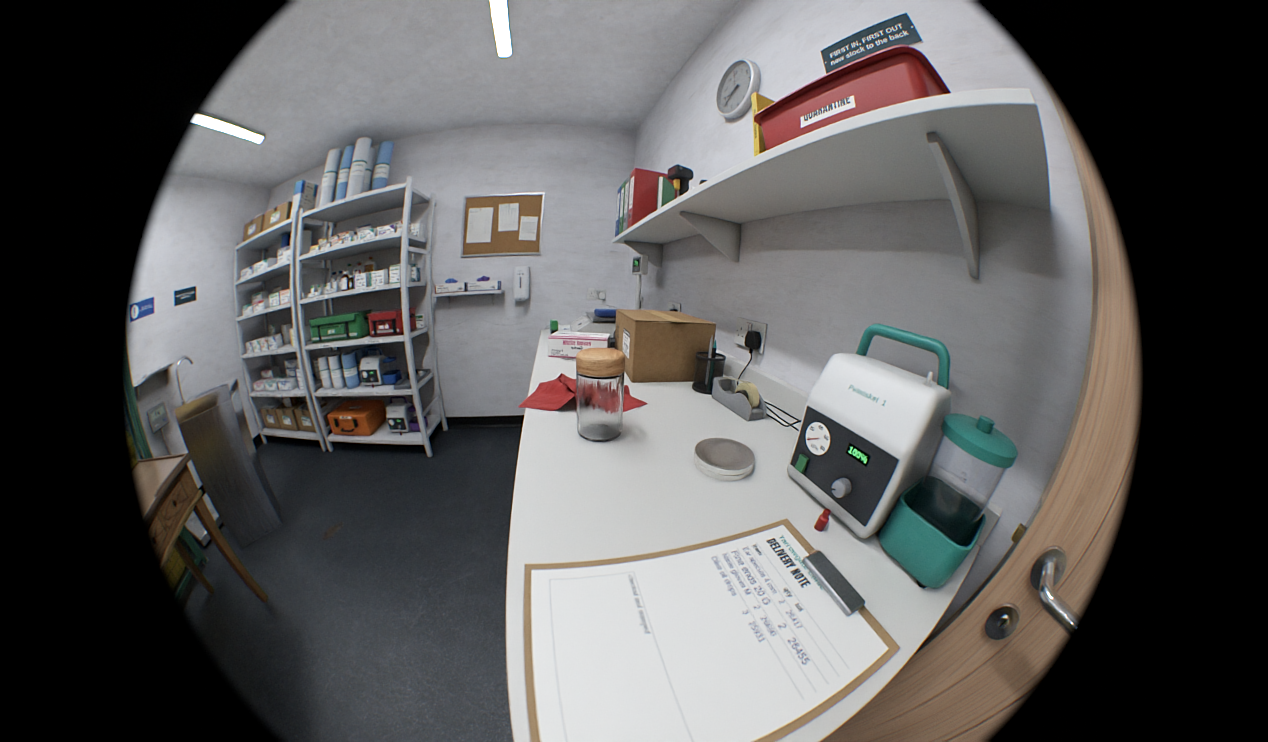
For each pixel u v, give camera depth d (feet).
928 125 0.376
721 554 0.894
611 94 4.277
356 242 3.871
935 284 0.972
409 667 1.534
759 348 2.597
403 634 1.925
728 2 1.458
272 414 4.069
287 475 3.449
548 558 0.864
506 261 6.380
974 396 0.784
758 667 0.469
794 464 1.275
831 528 0.969
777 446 1.664
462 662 1.898
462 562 3.371
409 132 4.211
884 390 0.880
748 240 2.641
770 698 0.368
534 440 1.619
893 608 0.516
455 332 6.541
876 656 0.372
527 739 0.270
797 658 0.466
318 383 4.893
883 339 1.379
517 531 0.962
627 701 0.405
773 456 1.555
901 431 0.753
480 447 6.491
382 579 2.561
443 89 3.073
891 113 0.456
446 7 1.061
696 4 1.616
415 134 4.411
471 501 4.697
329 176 3.192
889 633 0.434
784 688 0.387
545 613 0.642
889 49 0.285
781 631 0.567
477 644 2.202
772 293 2.402
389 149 3.941
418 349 6.363
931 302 1.018
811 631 0.540
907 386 0.794
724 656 0.521
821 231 1.749
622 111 4.995
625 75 3.593
